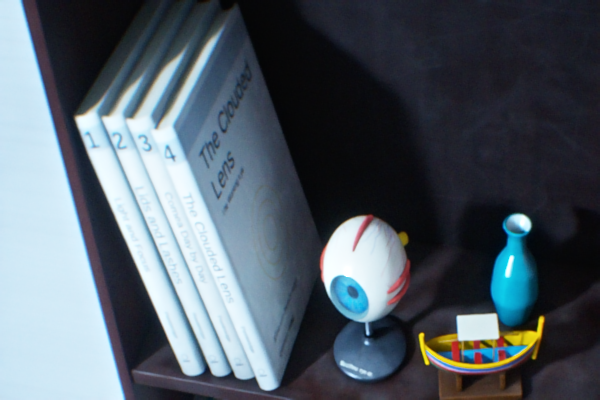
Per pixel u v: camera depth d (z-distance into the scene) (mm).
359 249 1180
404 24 1236
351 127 1340
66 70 1082
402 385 1267
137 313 1310
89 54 1125
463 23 1216
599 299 1335
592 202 1315
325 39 1274
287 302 1296
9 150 1556
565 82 1227
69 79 1090
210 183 1141
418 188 1369
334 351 1296
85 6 1106
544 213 1343
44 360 1824
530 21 1194
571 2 1168
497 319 1324
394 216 1406
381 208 1404
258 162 1244
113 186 1141
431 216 1391
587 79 1218
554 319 1319
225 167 1172
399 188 1377
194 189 1116
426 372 1277
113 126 1099
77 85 1107
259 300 1230
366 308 1211
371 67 1281
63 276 1687
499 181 1331
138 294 1307
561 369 1268
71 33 1084
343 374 1283
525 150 1295
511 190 1335
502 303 1285
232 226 1180
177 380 1295
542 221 1351
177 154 1092
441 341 1229
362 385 1270
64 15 1067
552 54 1211
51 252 1661
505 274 1266
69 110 1097
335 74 1300
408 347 1304
